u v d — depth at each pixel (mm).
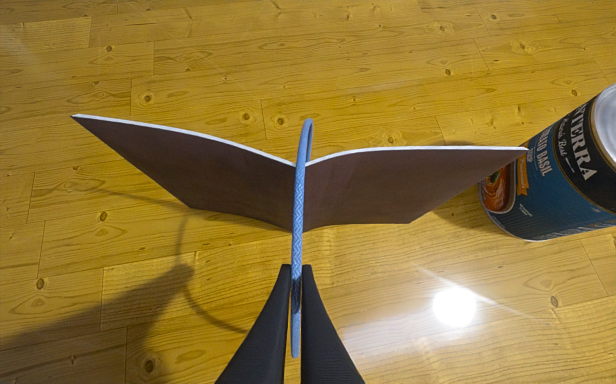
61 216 248
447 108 302
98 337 217
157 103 293
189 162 150
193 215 253
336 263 242
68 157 268
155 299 228
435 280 240
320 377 52
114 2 341
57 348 213
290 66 315
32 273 231
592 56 336
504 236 255
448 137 290
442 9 355
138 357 213
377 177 148
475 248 251
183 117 288
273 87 305
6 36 317
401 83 312
